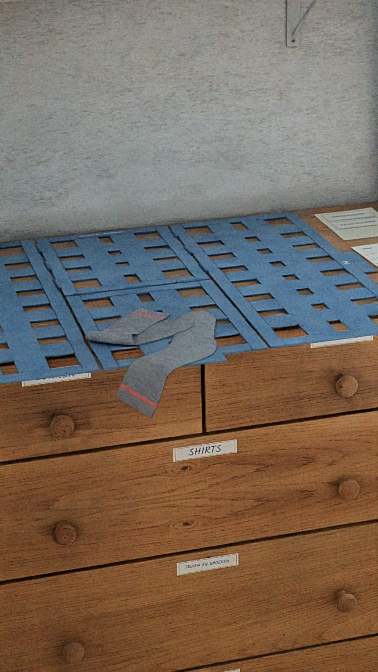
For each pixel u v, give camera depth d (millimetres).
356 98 2422
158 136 2351
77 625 2116
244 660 2228
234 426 2059
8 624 2082
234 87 2355
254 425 2081
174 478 2065
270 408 2064
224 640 2201
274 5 2320
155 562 2111
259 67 2353
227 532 2126
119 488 2046
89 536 2063
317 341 1882
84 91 2288
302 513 2150
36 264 2201
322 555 2190
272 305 2009
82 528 2054
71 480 2019
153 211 2399
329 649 2265
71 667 2141
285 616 2215
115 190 2366
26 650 2108
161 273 2147
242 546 2143
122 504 2058
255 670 2240
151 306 2017
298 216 2401
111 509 2056
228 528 2124
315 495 2144
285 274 2130
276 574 2180
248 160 2411
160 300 2038
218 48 2322
